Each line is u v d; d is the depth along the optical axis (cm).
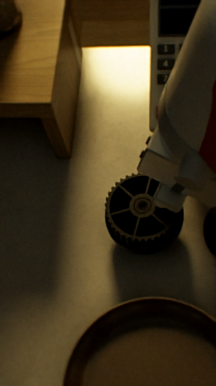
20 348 68.8
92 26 209.0
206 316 64.8
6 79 65.8
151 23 60.4
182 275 70.2
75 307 70.1
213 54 23.7
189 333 66.5
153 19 60.2
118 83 83.8
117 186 68.4
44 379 66.8
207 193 39.1
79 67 84.2
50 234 74.7
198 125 29.3
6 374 67.6
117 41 204.6
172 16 59.8
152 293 69.7
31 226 75.6
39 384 66.7
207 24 23.7
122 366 65.9
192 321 66.4
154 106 61.7
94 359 66.6
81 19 211.1
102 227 74.2
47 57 66.4
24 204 77.1
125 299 69.8
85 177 77.7
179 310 66.5
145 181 70.0
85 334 65.9
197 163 32.6
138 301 66.6
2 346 69.1
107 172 77.6
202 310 65.1
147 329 67.3
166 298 66.2
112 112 81.7
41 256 73.6
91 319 69.2
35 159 80.0
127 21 208.0
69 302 70.5
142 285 70.3
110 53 86.4
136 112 81.2
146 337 66.9
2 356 68.6
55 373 67.0
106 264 72.0
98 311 69.5
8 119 83.5
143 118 80.7
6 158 80.6
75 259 72.8
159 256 71.6
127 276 71.0
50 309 70.4
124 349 66.7
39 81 65.1
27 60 66.6
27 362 67.9
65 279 71.8
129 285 70.5
